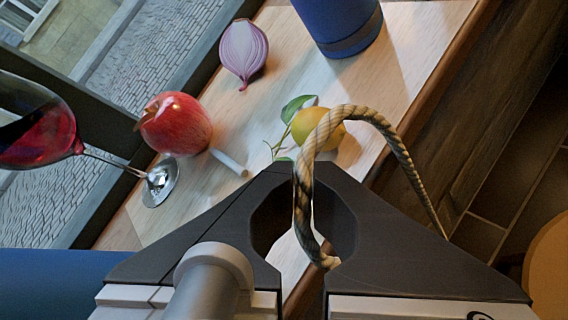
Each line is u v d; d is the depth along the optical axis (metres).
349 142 0.224
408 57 0.228
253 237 0.089
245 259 0.055
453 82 0.374
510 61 0.516
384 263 0.064
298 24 0.344
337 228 0.101
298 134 0.215
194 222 0.083
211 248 0.053
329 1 0.217
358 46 0.255
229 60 0.350
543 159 0.764
